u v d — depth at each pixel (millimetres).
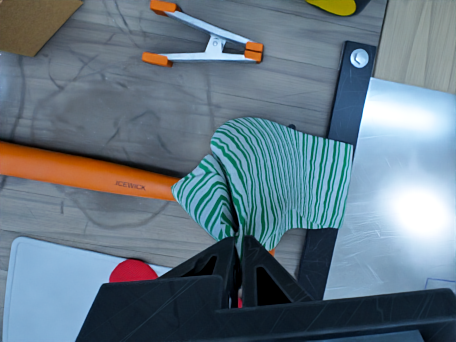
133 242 290
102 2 265
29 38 243
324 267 296
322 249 294
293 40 278
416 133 293
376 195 298
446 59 288
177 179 264
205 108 280
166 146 282
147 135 280
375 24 281
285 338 58
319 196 272
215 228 132
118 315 63
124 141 279
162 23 270
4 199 279
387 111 289
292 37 278
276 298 100
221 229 126
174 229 291
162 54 256
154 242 291
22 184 278
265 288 107
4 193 278
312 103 285
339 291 306
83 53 269
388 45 284
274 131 245
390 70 286
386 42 283
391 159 294
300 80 283
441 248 308
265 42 277
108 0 265
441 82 290
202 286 69
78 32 267
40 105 271
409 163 296
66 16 259
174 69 275
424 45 286
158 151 282
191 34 273
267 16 275
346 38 281
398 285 309
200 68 276
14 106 270
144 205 287
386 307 62
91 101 274
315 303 64
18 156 252
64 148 277
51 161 253
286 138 258
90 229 286
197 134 282
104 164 260
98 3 265
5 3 199
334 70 283
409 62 287
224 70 278
